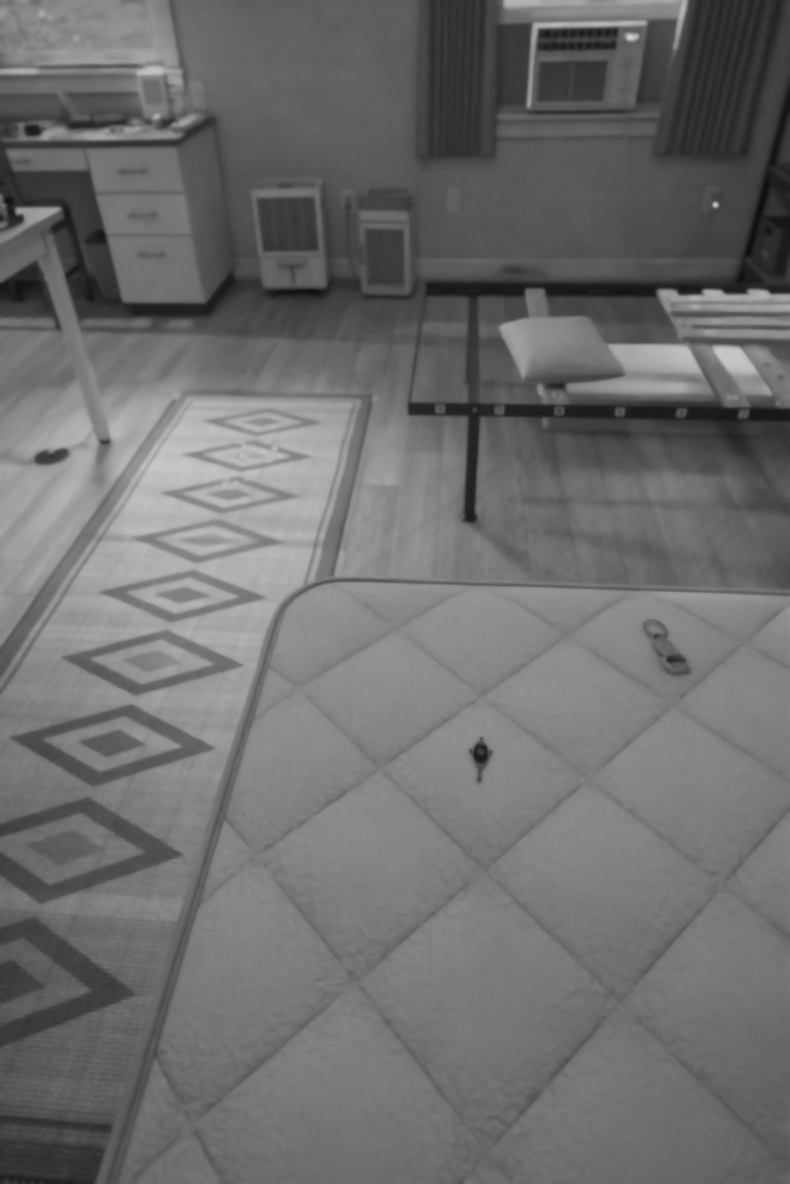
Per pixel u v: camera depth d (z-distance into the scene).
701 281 3.807
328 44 3.312
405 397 2.840
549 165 3.542
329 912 0.649
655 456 2.455
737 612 0.935
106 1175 0.522
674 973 0.605
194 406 2.809
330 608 0.958
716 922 0.637
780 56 3.209
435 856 0.688
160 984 0.621
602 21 3.245
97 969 1.213
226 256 3.786
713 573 1.975
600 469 2.400
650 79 3.382
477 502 2.266
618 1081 0.546
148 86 3.299
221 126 3.550
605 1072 0.551
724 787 0.736
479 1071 0.553
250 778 0.767
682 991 0.593
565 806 0.727
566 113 3.390
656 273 3.799
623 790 0.740
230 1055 0.565
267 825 0.719
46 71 3.433
